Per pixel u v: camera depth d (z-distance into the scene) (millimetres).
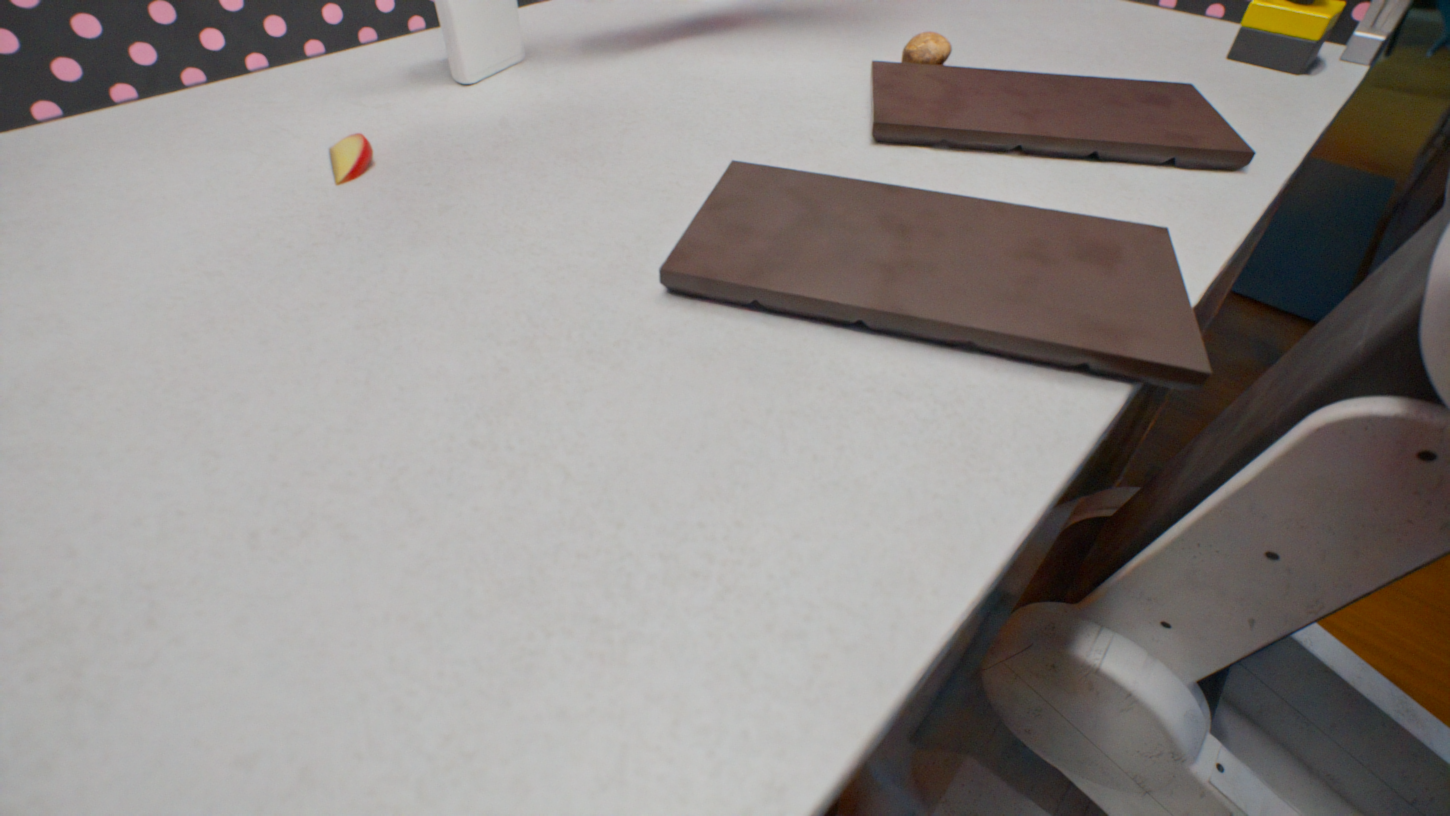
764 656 250
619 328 383
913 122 546
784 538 286
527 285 411
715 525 291
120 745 223
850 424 334
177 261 424
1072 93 598
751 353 370
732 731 230
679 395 346
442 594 265
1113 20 819
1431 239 352
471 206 477
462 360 362
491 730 229
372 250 436
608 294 406
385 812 211
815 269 396
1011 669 555
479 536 284
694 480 308
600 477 308
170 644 248
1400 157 2465
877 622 260
